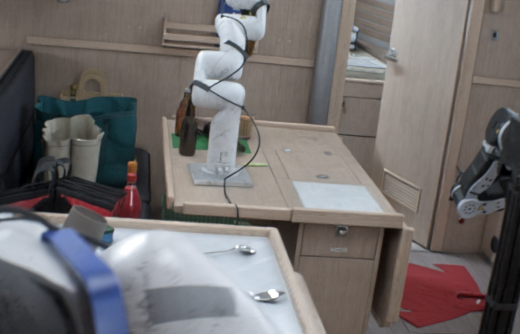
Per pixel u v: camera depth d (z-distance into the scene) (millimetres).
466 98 4383
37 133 3542
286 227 3056
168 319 523
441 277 4281
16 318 478
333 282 2919
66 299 500
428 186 4597
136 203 2894
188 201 2781
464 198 2236
